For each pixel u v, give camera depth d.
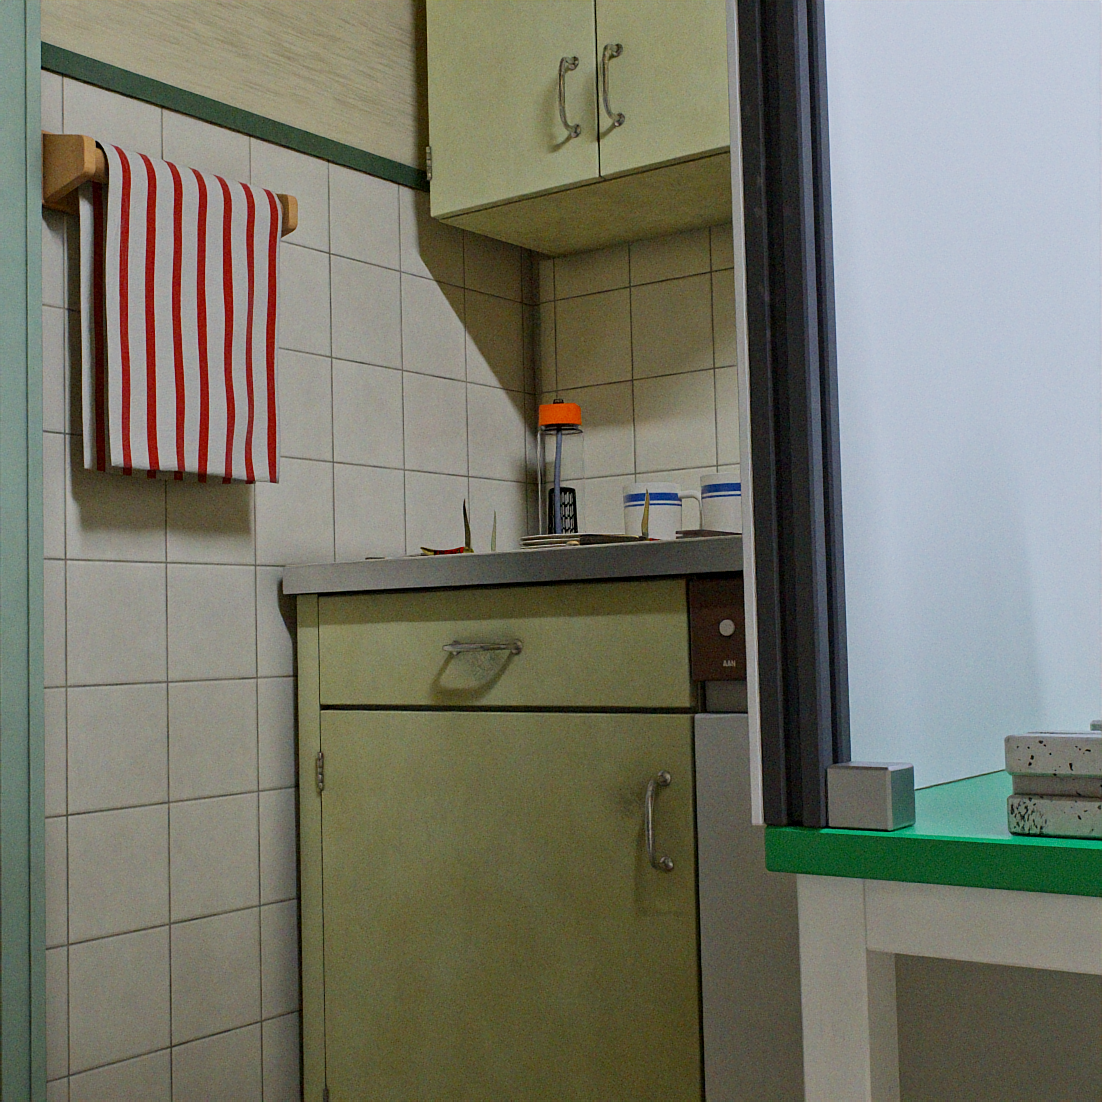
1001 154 0.976
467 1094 1.911
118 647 1.902
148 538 1.948
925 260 0.868
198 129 2.050
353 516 2.244
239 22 2.118
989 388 0.937
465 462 2.454
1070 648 1.030
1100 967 0.608
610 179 2.153
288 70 2.188
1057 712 1.003
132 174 1.836
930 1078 1.558
